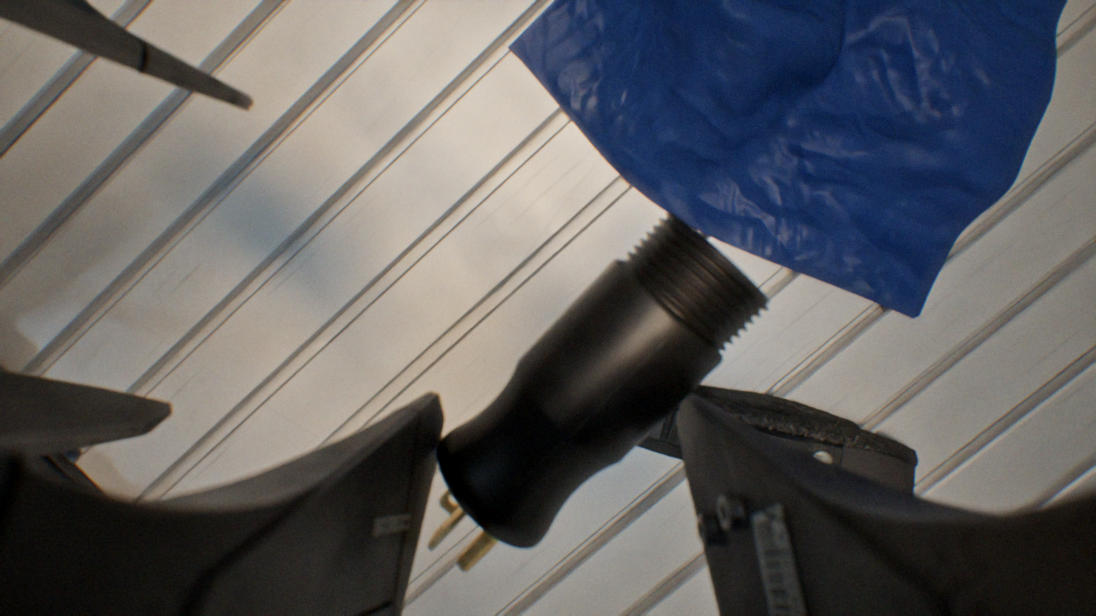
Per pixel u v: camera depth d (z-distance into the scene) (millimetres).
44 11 89
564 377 124
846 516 68
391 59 338
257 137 345
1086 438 355
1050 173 342
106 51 96
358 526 92
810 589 76
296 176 347
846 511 68
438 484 368
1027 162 337
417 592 382
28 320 361
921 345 351
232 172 352
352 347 359
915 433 357
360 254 352
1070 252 342
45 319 361
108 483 373
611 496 366
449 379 360
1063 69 330
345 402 363
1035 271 344
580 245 348
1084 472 360
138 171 349
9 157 349
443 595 377
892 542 59
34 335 362
